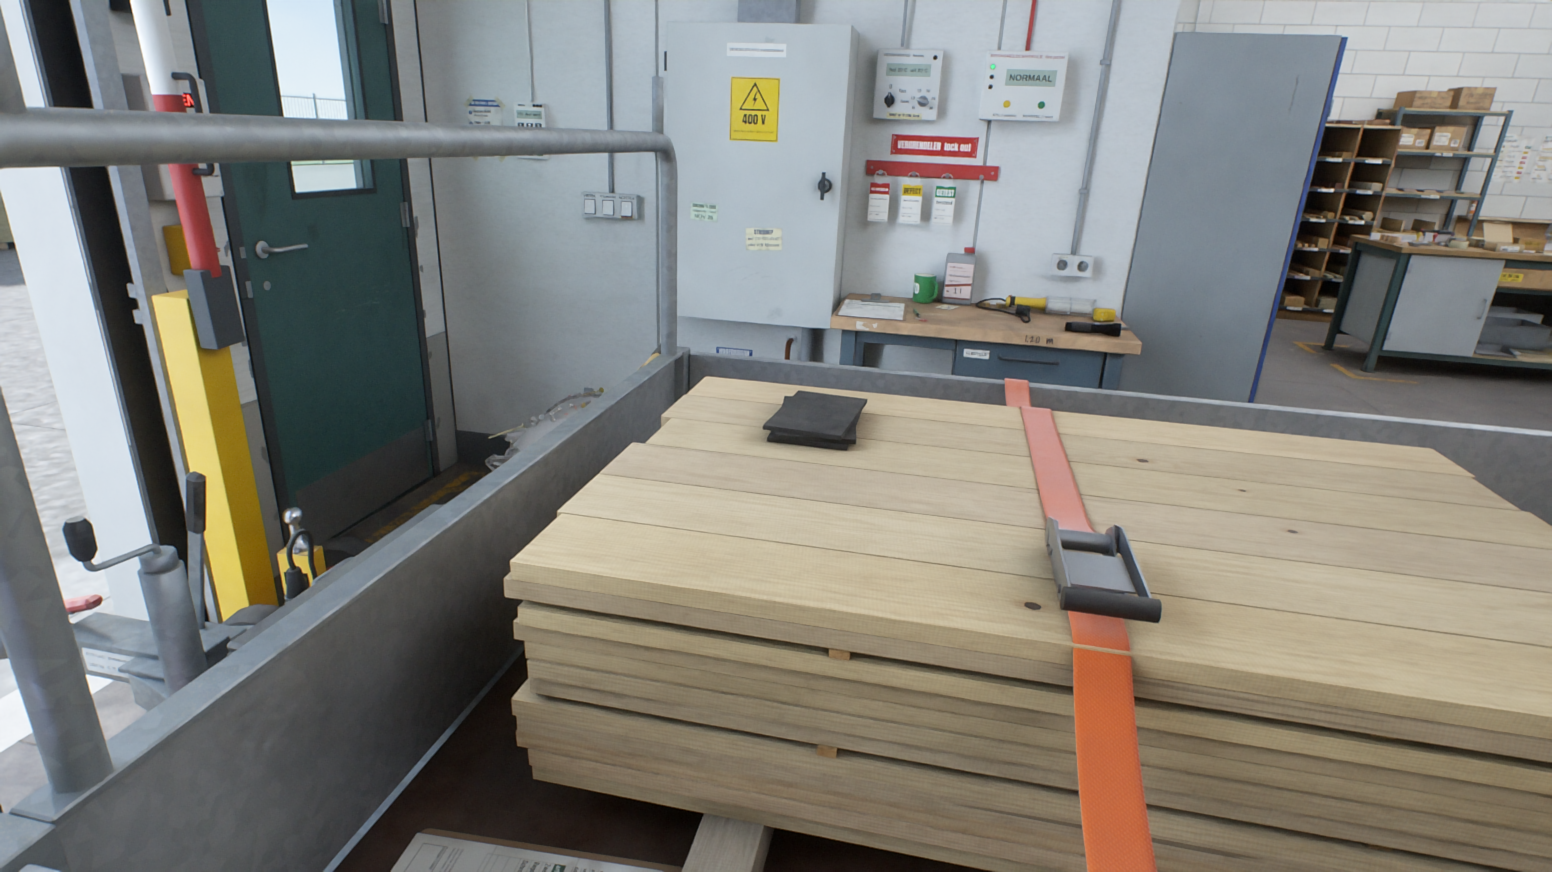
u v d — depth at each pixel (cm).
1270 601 86.0
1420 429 169.2
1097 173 285.7
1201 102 272.1
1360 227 784.7
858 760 87.1
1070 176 287.8
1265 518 105.7
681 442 123.1
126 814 67.7
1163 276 292.1
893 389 189.9
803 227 291.4
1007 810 84.9
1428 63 769.4
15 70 53.0
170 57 183.5
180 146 63.9
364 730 97.0
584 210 324.5
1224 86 269.3
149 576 125.5
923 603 82.9
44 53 190.3
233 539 223.9
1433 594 88.8
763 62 276.1
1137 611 74.2
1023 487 112.1
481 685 123.0
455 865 94.2
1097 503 108.1
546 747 95.8
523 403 364.4
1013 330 264.4
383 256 315.0
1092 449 127.5
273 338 267.4
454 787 105.8
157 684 149.0
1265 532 101.8
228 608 233.1
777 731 88.2
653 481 109.0
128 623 162.8
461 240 344.6
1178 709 77.5
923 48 284.2
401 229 323.5
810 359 323.0
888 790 87.3
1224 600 85.8
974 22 278.3
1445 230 619.5
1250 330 292.0
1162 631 79.8
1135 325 299.6
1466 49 760.0
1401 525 105.4
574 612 88.9
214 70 235.5
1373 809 76.3
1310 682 73.3
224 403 215.3
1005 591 85.7
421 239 336.5
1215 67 268.0
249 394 260.6
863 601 82.8
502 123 324.1
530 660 91.9
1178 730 77.6
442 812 101.9
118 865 67.5
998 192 294.4
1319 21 776.3
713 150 289.2
